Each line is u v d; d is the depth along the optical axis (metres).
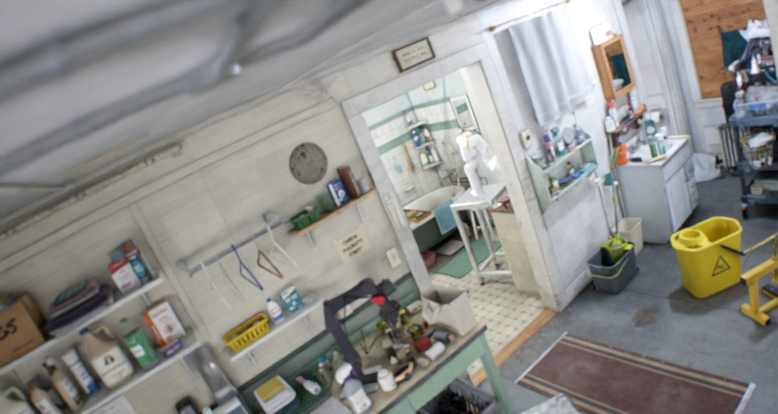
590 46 3.790
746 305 2.737
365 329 2.740
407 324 2.692
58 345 1.904
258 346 2.421
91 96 0.572
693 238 2.988
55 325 1.669
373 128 5.778
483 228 4.741
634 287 3.553
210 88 0.797
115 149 1.427
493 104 3.214
